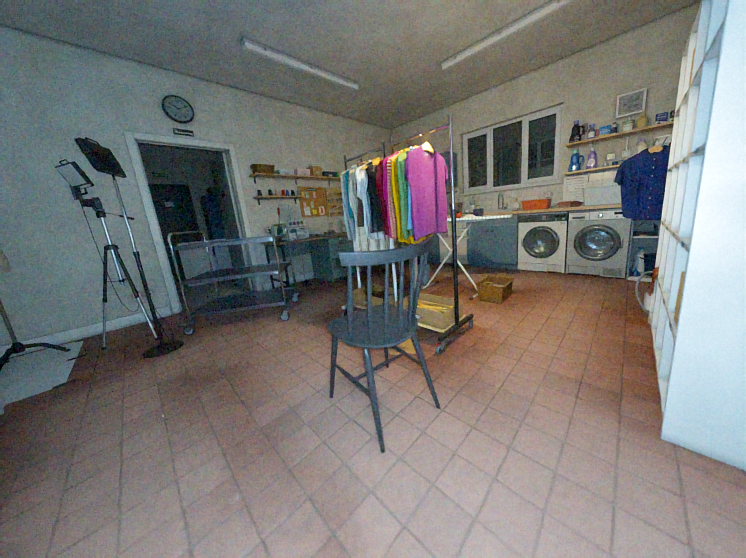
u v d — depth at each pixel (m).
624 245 2.939
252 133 3.637
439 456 1.034
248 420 1.314
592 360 1.560
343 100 4.083
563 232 3.324
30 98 2.299
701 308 0.879
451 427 1.166
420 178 1.742
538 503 0.842
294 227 3.722
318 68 3.144
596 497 0.846
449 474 0.959
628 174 2.551
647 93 2.961
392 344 1.086
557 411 1.204
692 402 0.942
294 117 4.059
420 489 0.917
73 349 2.367
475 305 2.597
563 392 1.321
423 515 0.837
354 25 2.514
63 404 1.576
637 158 2.468
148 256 2.946
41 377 1.915
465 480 0.933
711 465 0.913
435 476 0.957
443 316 1.811
